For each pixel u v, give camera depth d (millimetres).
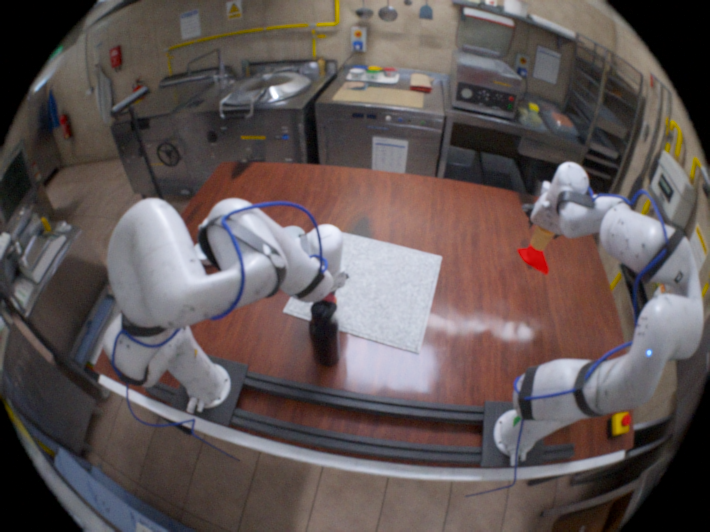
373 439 734
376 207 1331
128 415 1486
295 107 1803
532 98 2109
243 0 1908
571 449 664
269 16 2036
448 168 2613
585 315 983
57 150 3385
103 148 3336
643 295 1462
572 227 536
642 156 1491
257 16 2038
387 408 785
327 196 1379
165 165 2288
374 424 796
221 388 786
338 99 1869
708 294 725
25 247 1089
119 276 374
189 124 1972
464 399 830
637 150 1550
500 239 1220
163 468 1318
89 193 2982
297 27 2105
